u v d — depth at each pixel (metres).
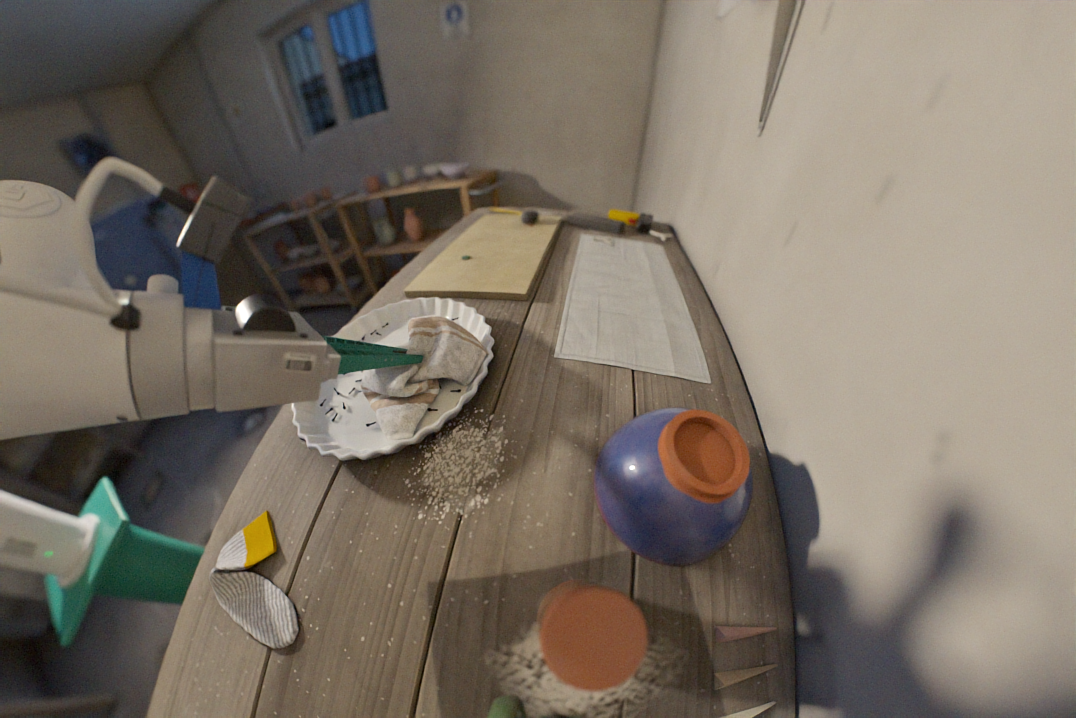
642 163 1.214
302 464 0.248
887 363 0.130
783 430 0.253
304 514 0.216
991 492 0.053
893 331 0.123
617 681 0.099
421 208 1.624
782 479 0.243
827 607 0.144
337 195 1.370
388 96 1.003
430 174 1.194
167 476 0.970
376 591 0.185
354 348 0.215
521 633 0.177
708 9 0.262
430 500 0.236
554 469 0.260
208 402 0.099
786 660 0.148
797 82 0.150
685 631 0.175
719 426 0.206
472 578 0.200
